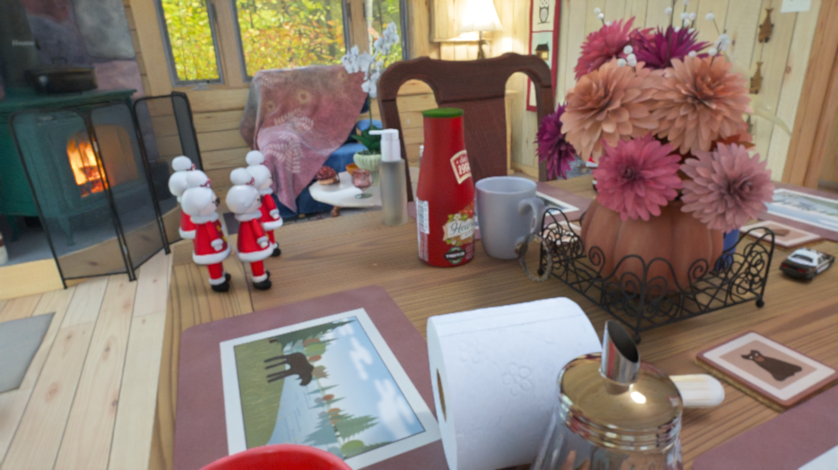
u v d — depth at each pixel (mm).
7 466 1363
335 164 3148
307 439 380
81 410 1569
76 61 3036
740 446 358
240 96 3519
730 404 406
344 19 3803
